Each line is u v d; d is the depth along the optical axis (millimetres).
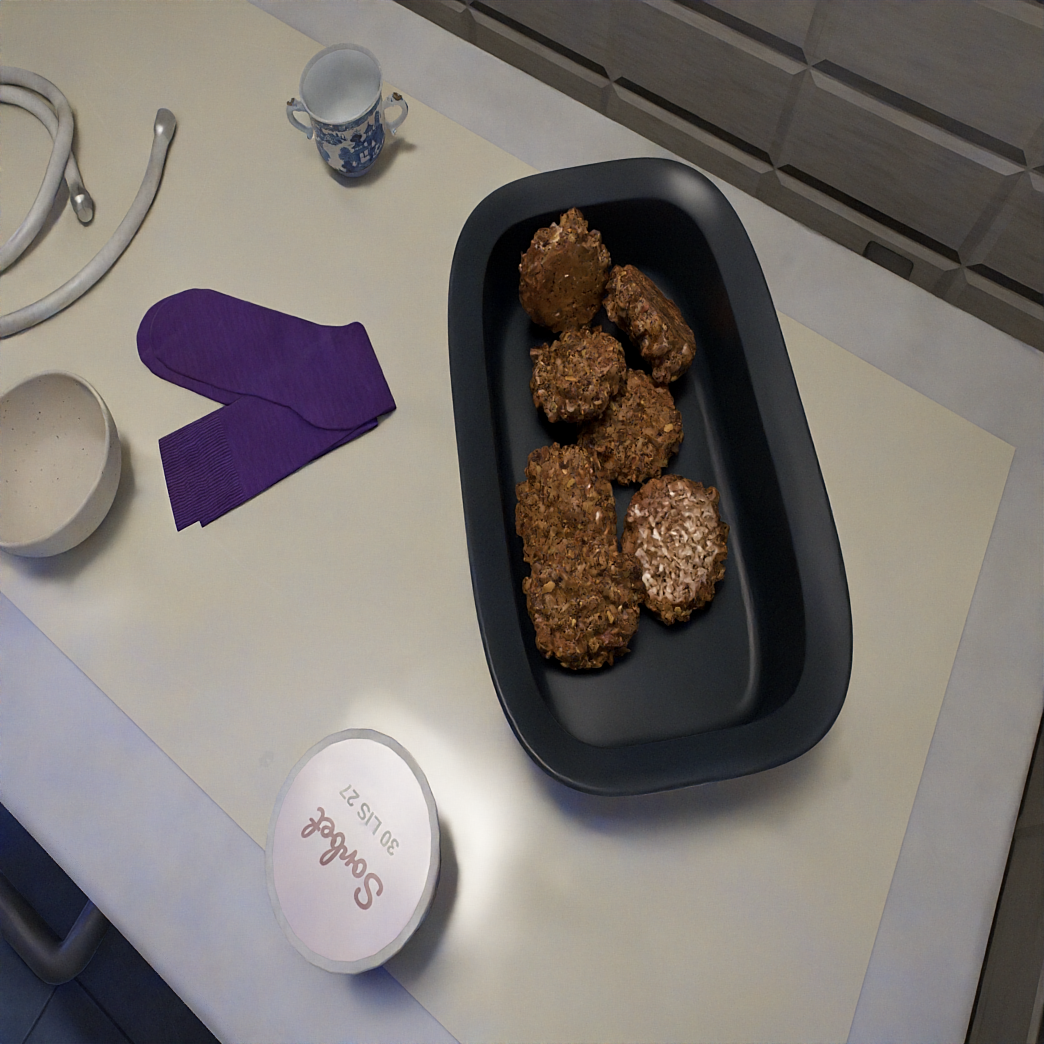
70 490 616
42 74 792
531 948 492
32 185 740
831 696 451
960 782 515
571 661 524
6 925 532
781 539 513
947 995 474
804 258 669
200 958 500
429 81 765
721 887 499
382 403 625
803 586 486
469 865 511
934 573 565
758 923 491
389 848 421
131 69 789
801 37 682
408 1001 486
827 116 715
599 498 548
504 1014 480
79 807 537
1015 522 576
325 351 647
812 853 503
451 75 766
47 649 578
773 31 694
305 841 425
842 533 579
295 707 553
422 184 717
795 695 460
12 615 589
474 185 714
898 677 540
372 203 712
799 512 500
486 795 526
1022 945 662
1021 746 521
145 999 1273
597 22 799
